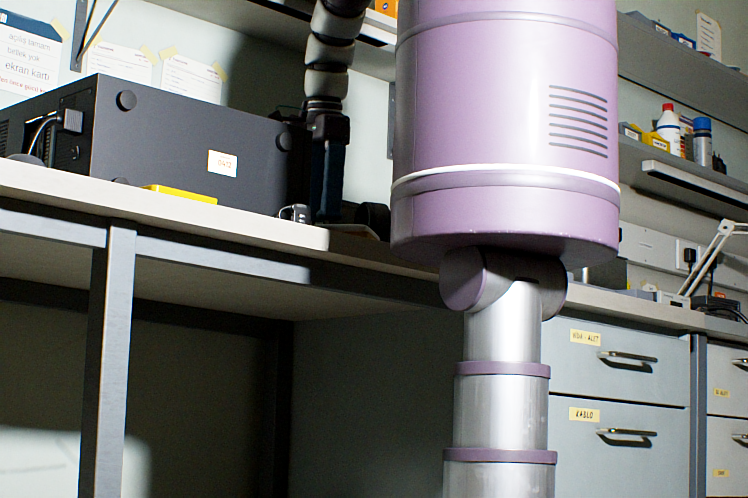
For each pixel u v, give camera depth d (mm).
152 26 2519
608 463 2277
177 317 2405
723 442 2724
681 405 2469
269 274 1793
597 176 1581
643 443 2362
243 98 2668
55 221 1559
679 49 3399
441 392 2296
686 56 3450
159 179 1804
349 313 2450
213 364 2543
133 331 2417
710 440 2686
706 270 3757
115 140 1759
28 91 2303
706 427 2629
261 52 2716
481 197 1544
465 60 1584
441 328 2320
